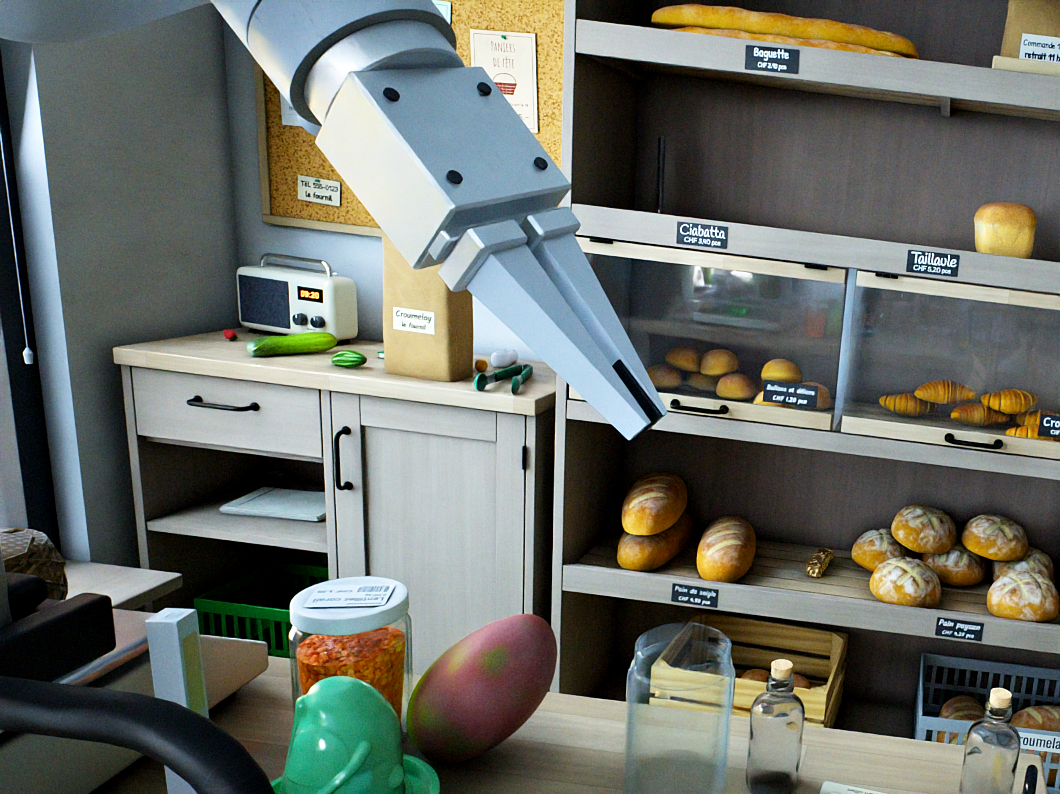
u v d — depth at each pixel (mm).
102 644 284
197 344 1911
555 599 1913
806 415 1795
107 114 1774
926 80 1634
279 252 2141
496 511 1871
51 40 354
